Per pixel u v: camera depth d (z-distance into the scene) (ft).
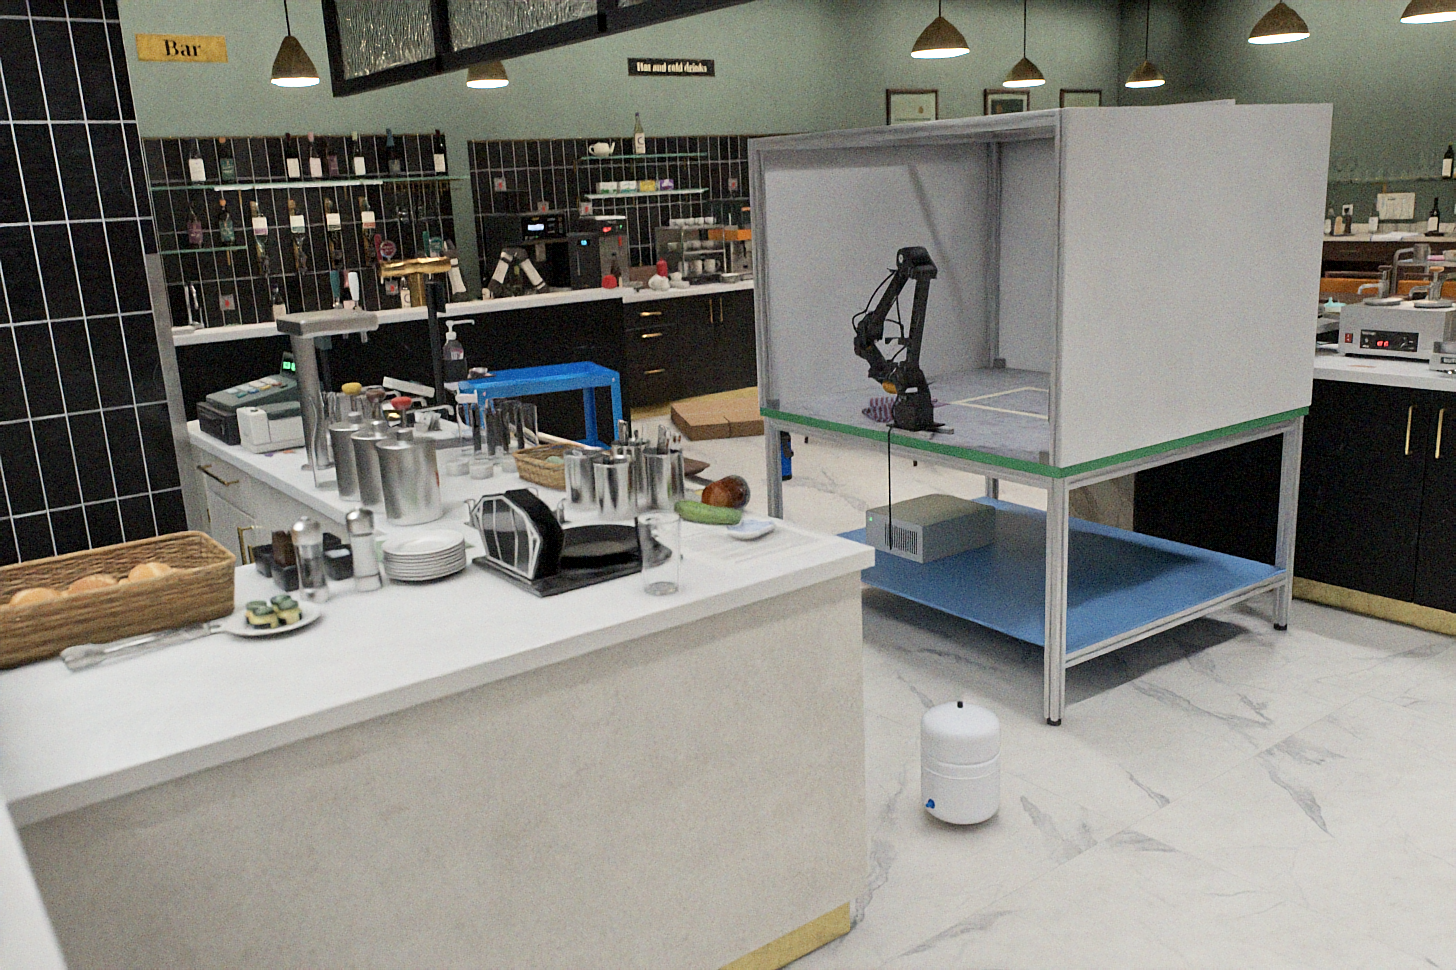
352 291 11.192
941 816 10.188
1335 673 12.962
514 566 7.814
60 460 13.028
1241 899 9.116
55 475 13.023
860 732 8.524
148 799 5.681
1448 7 21.651
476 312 20.204
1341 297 24.924
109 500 13.383
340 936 6.384
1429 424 13.421
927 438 12.790
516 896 7.008
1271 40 24.480
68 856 5.513
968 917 9.048
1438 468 13.399
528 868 7.026
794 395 15.411
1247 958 8.449
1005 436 12.759
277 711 6.042
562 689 6.962
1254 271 12.525
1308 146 12.683
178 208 23.987
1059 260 10.952
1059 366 11.127
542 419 21.720
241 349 18.428
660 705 7.411
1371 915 8.861
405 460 9.205
